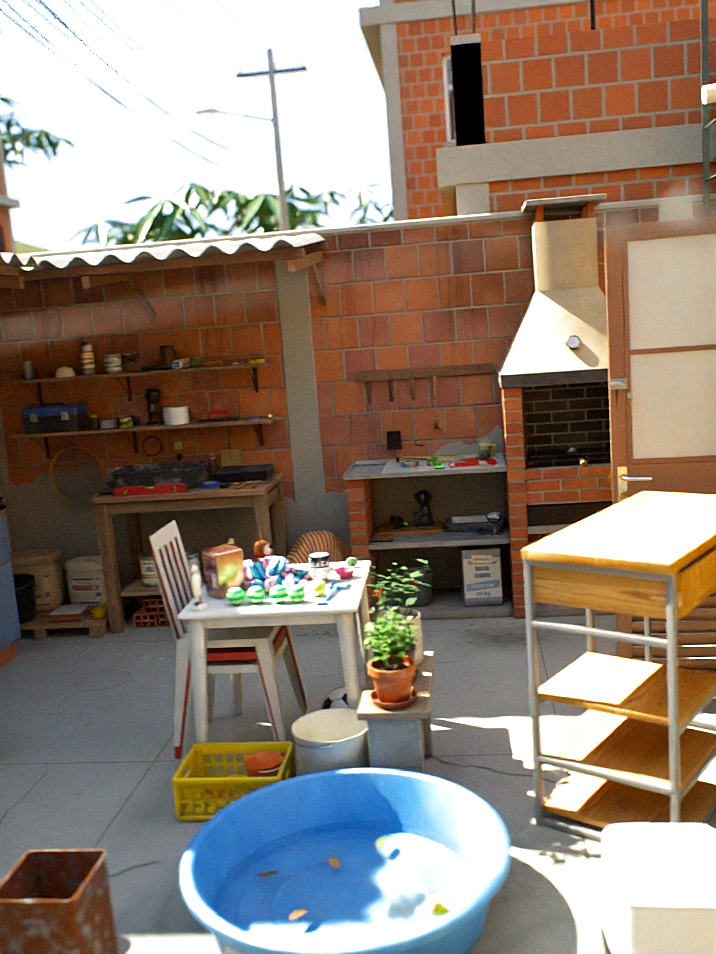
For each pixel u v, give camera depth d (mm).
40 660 5330
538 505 5335
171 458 6059
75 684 4911
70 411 5848
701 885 2310
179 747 3825
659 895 2285
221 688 4706
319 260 5559
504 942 2648
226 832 3021
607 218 5519
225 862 2987
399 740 3300
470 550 5516
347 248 5710
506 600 5646
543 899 2829
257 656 3761
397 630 3312
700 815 3103
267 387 5919
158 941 2765
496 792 3482
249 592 3653
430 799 3154
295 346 5843
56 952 2450
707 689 3098
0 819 3554
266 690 3767
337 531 6017
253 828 3115
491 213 5589
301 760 3392
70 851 2659
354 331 5794
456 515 5915
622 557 2878
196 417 5995
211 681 4247
